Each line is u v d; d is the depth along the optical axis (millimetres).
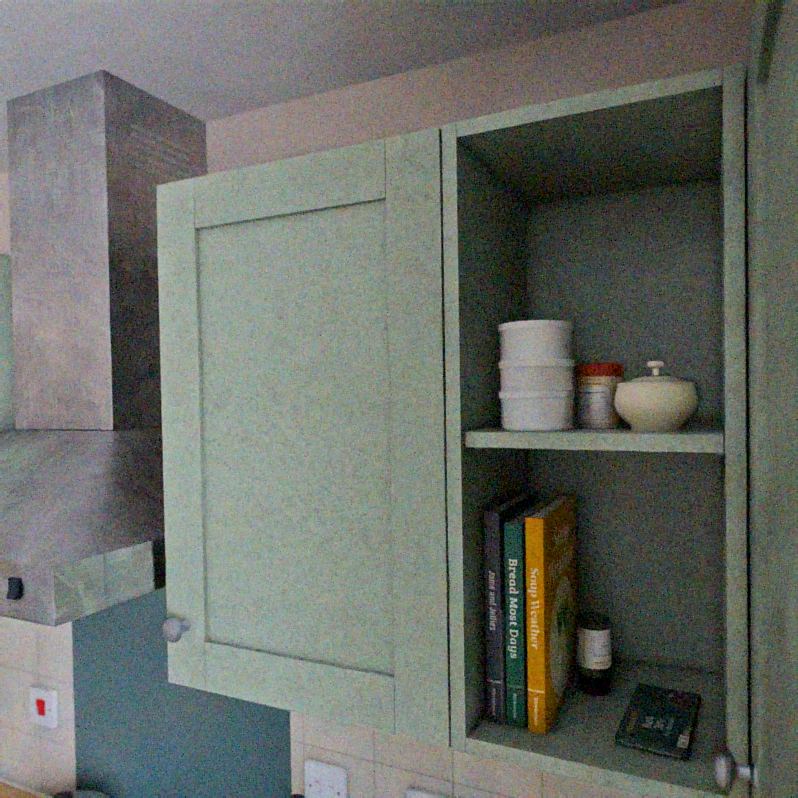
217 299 906
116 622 1441
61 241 1137
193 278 913
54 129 1138
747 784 629
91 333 1111
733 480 628
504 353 771
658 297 934
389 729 797
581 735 754
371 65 1091
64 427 1146
